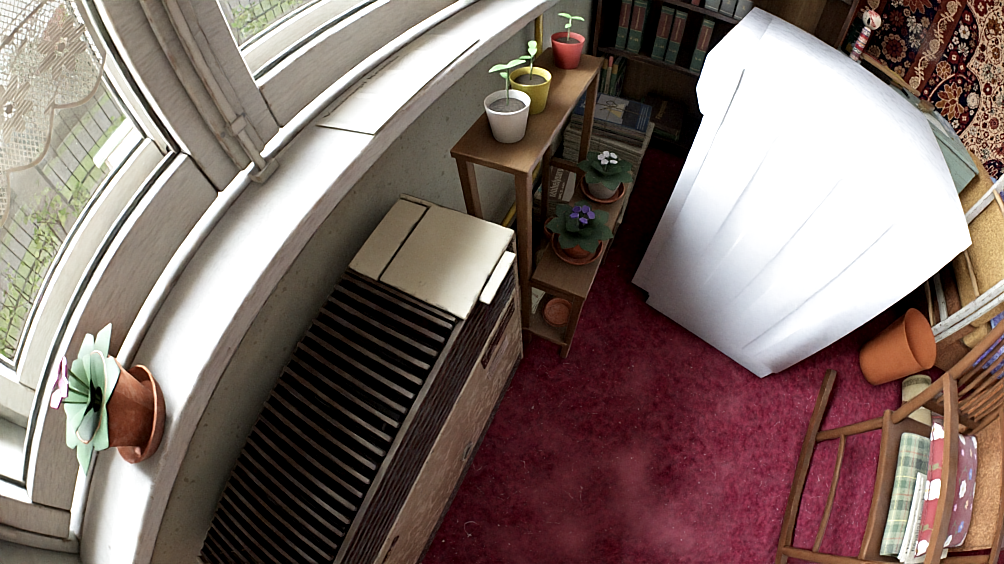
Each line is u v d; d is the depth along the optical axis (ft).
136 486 0.523
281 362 1.455
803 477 2.812
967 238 1.020
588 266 2.525
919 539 1.075
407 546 1.719
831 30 2.605
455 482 2.401
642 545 2.741
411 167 1.972
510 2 1.885
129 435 0.509
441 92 1.427
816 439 2.942
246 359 1.229
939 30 1.702
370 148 1.175
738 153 2.003
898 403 3.131
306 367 1.291
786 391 3.421
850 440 3.014
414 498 1.546
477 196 2.058
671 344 3.770
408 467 1.350
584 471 3.144
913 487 1.454
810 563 2.344
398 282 1.479
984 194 2.019
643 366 3.658
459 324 1.421
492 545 2.784
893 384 3.280
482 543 2.793
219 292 0.865
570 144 4.572
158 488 0.560
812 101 1.451
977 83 1.680
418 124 1.860
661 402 3.459
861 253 1.760
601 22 3.930
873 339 3.350
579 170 3.165
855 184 1.528
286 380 1.328
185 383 0.715
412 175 2.014
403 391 1.259
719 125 1.953
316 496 1.041
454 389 1.602
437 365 1.337
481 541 2.803
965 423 1.458
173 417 0.660
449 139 2.234
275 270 0.951
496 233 1.597
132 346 0.754
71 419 0.375
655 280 3.599
